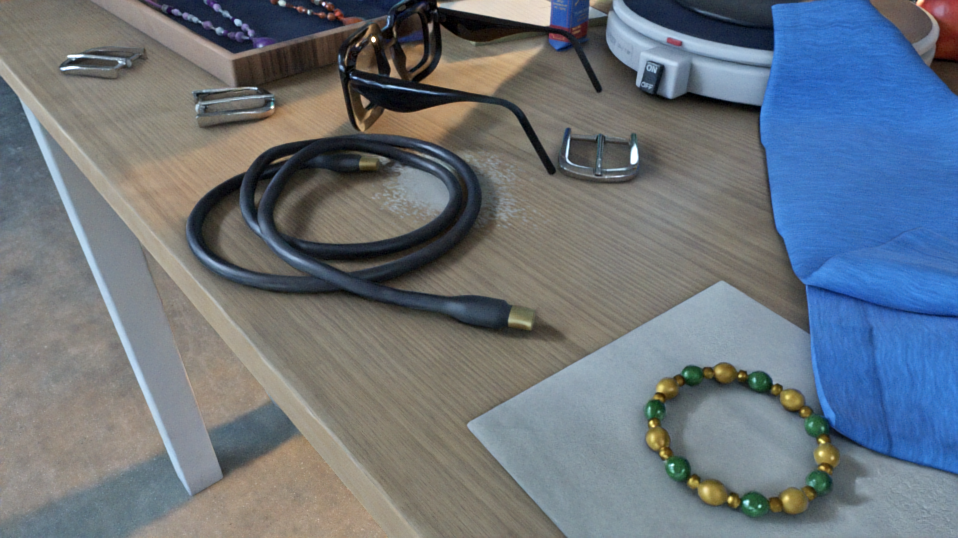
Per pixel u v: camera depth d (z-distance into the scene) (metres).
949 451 0.244
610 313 0.313
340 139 0.405
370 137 0.435
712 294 0.320
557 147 0.443
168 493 1.110
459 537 0.223
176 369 0.970
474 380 0.279
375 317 0.309
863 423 0.252
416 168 0.417
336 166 0.403
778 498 0.225
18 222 1.730
